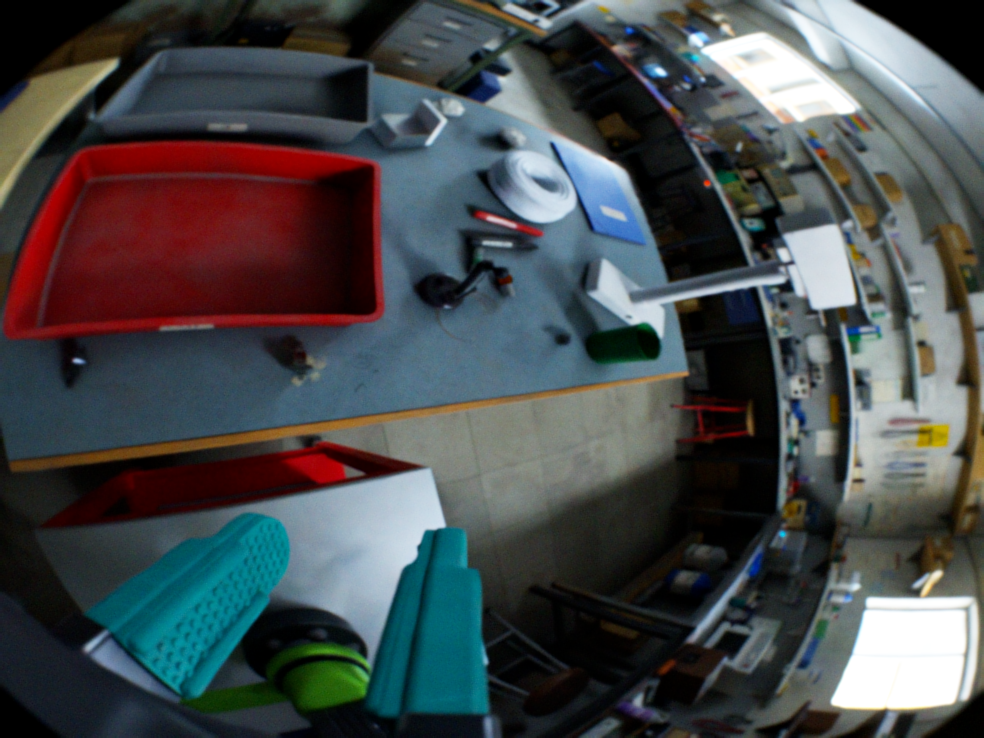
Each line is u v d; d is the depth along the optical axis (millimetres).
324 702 207
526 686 1203
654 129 2416
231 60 194
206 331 281
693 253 2629
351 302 370
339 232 364
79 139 123
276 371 324
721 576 1951
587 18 1586
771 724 483
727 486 2415
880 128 880
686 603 1742
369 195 337
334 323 342
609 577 1889
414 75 1053
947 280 1092
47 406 173
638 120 2425
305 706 193
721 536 2563
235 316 251
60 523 210
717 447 2780
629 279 682
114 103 109
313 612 361
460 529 93
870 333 1698
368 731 164
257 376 312
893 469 1611
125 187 198
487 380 481
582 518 1746
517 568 1462
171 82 168
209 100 223
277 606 345
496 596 1377
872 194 1305
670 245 2165
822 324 1893
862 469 1734
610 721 557
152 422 244
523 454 1532
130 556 247
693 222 2537
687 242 2067
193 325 252
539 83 2093
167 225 242
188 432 266
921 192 957
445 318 449
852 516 1840
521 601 1460
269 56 220
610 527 1895
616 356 579
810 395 1954
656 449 2245
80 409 197
